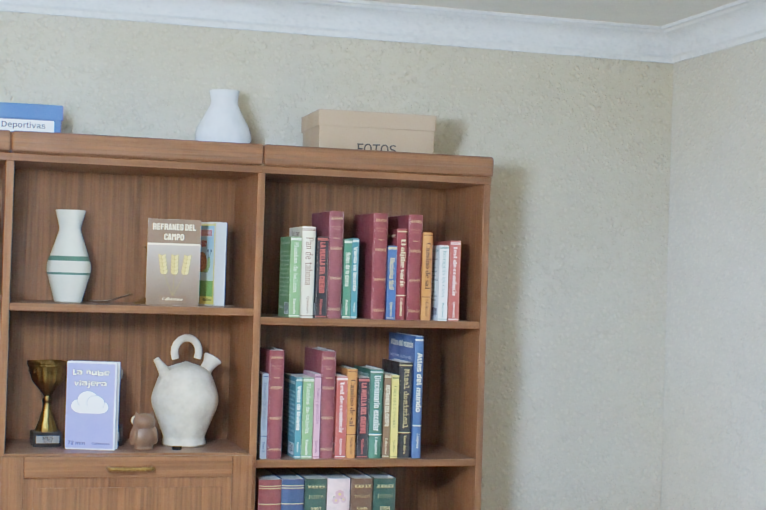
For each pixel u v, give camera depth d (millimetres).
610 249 4009
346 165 3463
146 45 3651
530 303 3941
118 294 3619
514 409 3927
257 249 3424
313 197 3761
